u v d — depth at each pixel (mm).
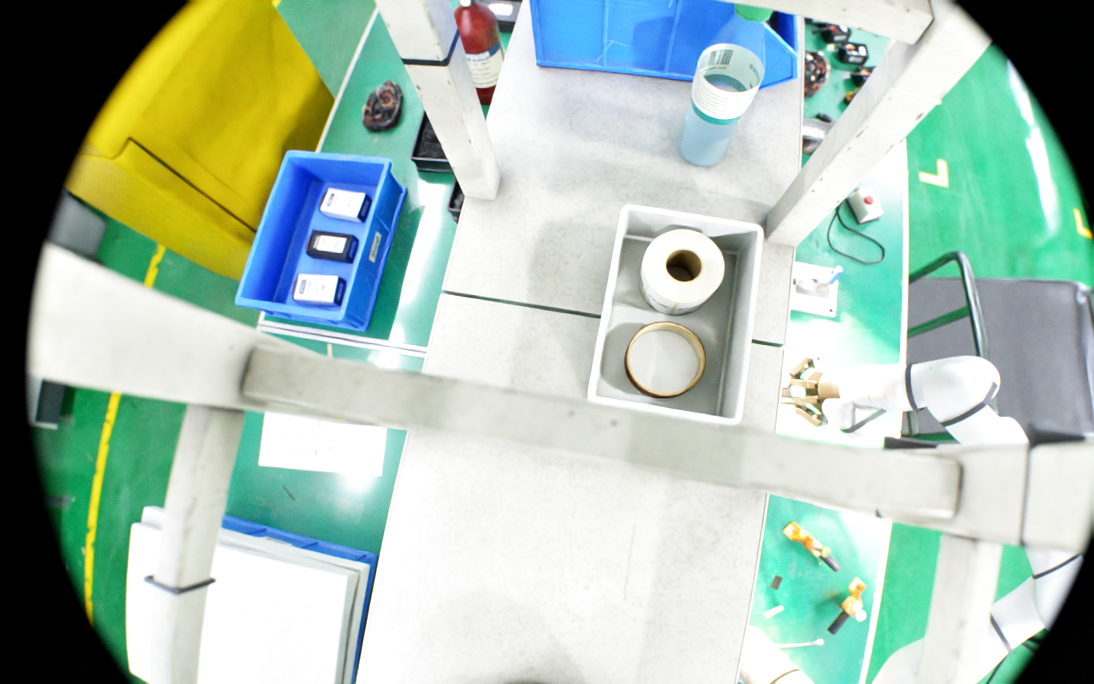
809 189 437
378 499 1014
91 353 131
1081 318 1541
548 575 496
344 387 204
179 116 882
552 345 538
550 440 198
